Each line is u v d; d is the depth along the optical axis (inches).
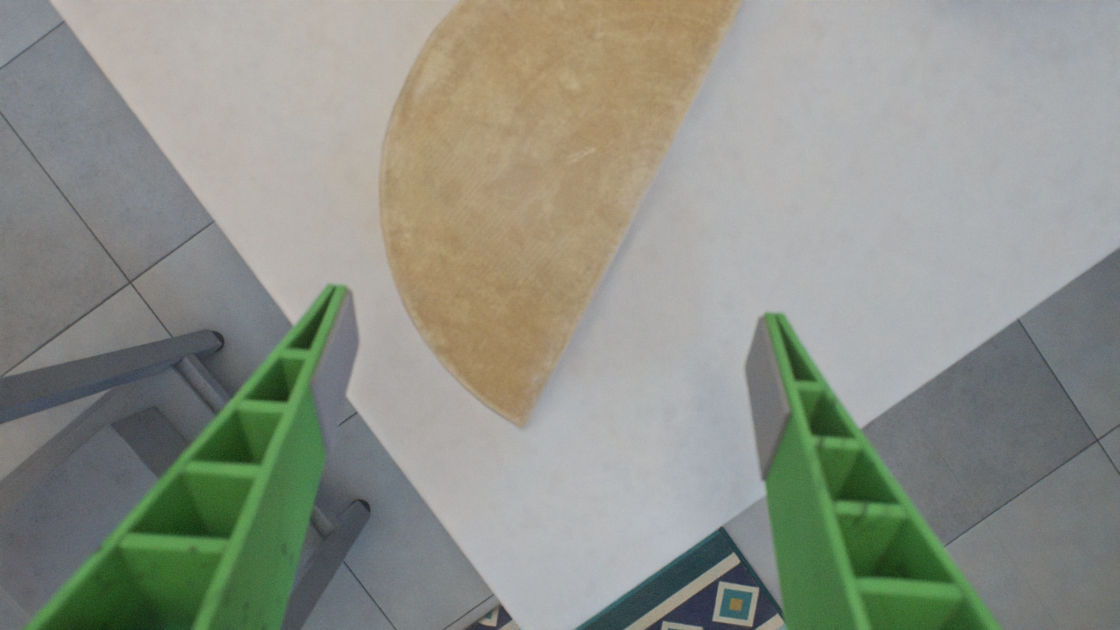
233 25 9.03
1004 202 9.41
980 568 43.47
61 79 40.19
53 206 40.69
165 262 41.05
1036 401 42.79
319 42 9.06
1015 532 43.35
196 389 36.39
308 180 9.18
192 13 9.00
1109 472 43.21
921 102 9.29
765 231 9.36
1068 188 9.41
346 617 42.80
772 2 9.15
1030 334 42.50
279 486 5.10
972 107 9.31
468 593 42.86
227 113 9.10
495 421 9.47
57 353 41.29
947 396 42.65
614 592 9.67
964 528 43.26
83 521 32.08
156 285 41.14
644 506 9.59
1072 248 9.47
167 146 9.12
